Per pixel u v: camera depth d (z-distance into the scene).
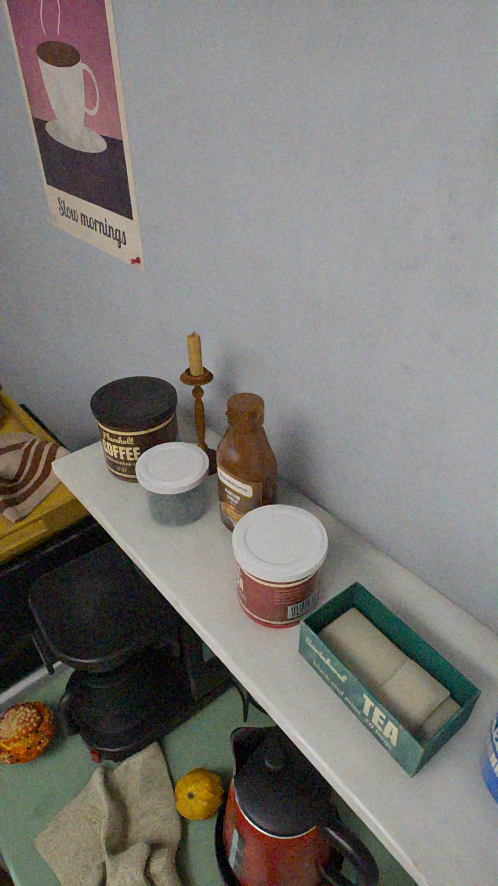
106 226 0.787
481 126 0.349
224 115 0.518
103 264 0.847
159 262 0.717
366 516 0.600
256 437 0.536
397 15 0.361
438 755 0.431
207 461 0.619
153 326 0.804
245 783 0.621
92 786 0.809
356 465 0.578
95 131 0.703
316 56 0.418
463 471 0.472
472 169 0.363
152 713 0.862
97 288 0.901
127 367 0.939
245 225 0.558
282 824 0.590
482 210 0.369
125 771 0.821
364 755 0.431
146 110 0.607
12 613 0.877
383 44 0.375
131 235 0.743
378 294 0.464
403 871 0.734
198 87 0.529
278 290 0.560
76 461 0.731
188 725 0.888
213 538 0.617
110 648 0.689
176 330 0.756
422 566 0.563
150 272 0.746
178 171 0.607
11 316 1.366
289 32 0.428
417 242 0.416
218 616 0.534
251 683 0.479
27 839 0.765
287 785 0.616
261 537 0.504
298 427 0.630
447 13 0.338
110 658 0.681
